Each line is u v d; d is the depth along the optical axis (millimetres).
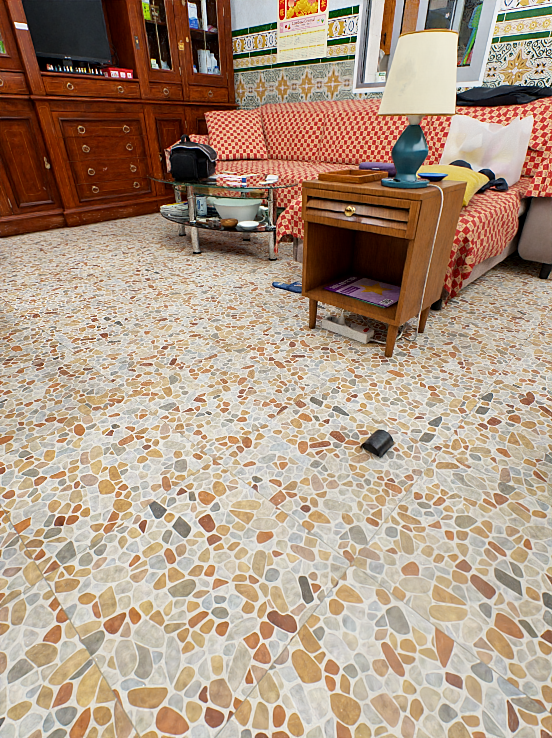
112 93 3052
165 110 3444
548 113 2237
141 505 859
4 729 542
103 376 1299
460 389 1230
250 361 1379
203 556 758
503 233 1814
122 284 2044
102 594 697
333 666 604
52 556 758
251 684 584
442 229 1265
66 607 678
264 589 704
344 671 598
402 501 867
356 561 748
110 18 3187
